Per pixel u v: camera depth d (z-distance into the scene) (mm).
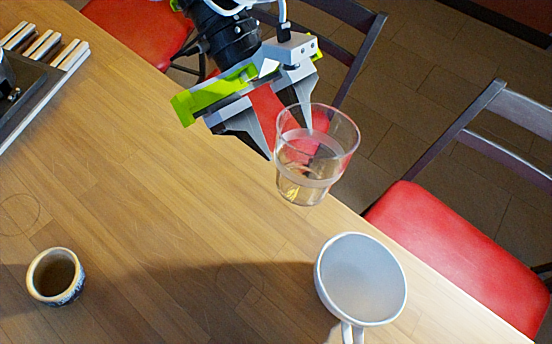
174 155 628
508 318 750
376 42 2416
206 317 481
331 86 2161
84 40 791
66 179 593
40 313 475
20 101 627
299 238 549
